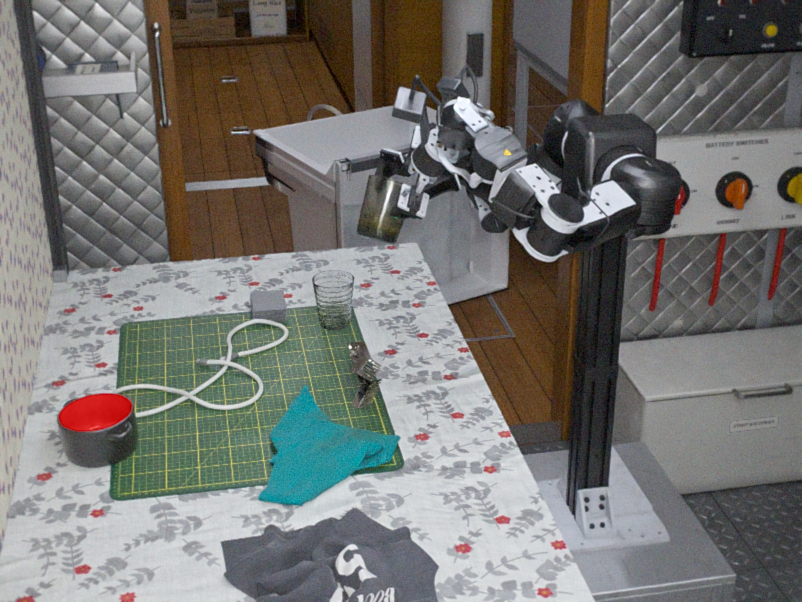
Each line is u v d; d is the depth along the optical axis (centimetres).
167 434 194.4
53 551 167.5
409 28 510.7
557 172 212.4
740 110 302.5
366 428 195.4
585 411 213.4
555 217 164.5
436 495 178.7
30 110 235.5
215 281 248.4
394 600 156.0
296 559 161.1
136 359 217.5
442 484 181.3
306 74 696.4
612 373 210.8
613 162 186.3
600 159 190.0
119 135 276.0
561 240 167.0
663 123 300.1
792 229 320.3
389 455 187.4
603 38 289.2
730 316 328.5
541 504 176.4
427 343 222.6
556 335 333.6
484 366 378.2
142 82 271.8
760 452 312.2
